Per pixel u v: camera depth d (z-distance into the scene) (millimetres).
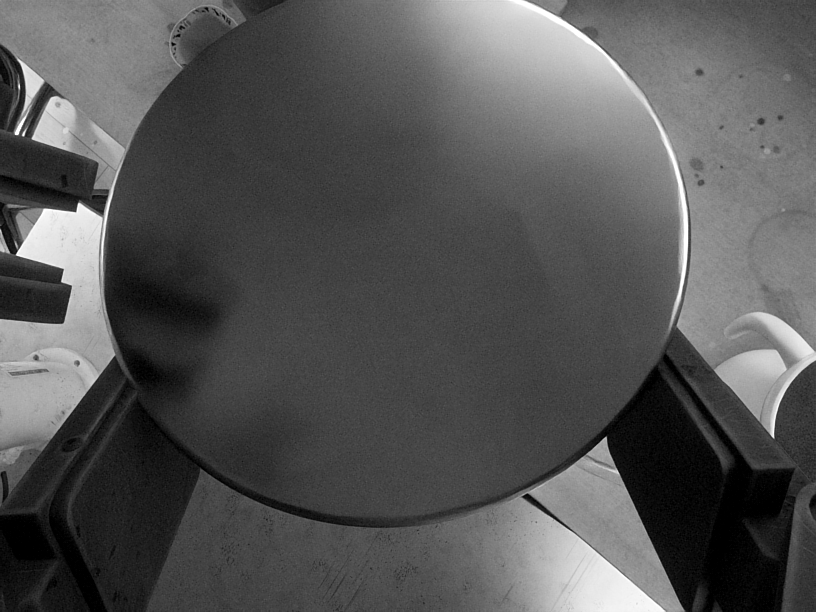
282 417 91
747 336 591
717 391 84
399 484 86
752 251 596
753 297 593
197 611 696
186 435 91
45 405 655
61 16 715
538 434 87
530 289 93
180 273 99
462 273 95
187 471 112
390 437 88
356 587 674
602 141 100
